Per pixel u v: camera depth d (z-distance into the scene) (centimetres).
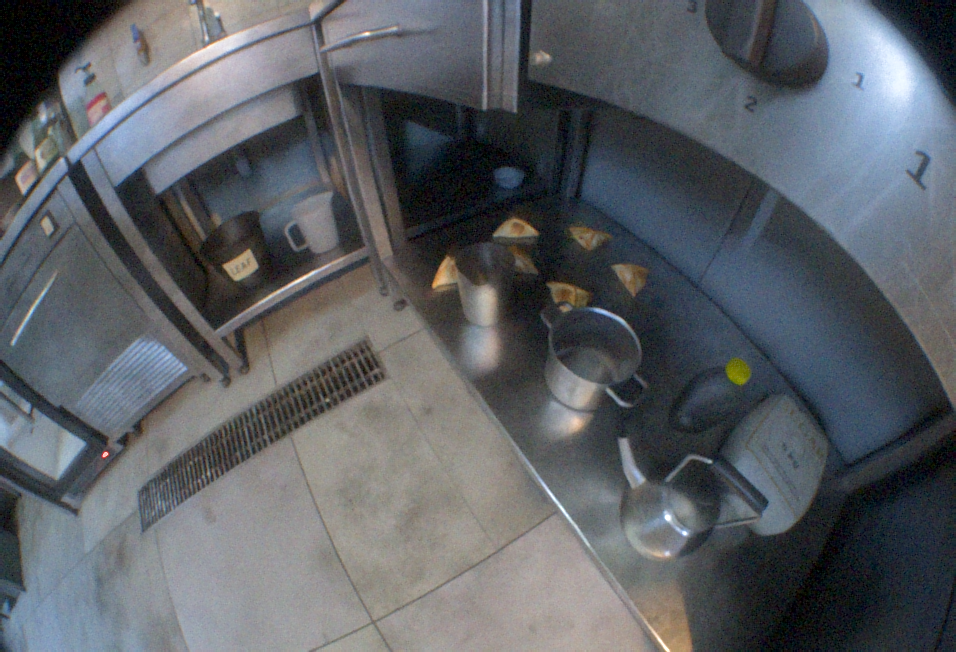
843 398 50.2
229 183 82.0
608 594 60.8
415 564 63.8
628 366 56.0
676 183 65.0
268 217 94.8
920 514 22.4
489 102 16.9
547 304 70.3
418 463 74.2
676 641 39.4
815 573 43.3
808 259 45.7
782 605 39.6
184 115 26.4
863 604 24.1
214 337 68.9
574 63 10.4
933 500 20.3
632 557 46.5
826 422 56.8
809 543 44.5
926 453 29.0
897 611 15.8
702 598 42.5
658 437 56.1
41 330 24.4
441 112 109.2
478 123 112.7
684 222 70.3
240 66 26.3
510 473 73.4
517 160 109.9
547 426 56.9
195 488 69.5
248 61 26.4
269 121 42.6
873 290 34.0
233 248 61.4
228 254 61.6
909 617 12.6
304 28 26.9
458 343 64.9
